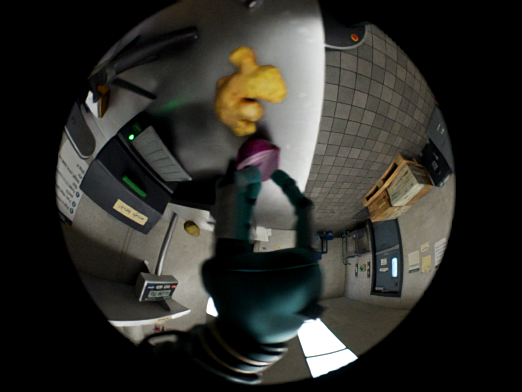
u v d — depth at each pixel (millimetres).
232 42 73
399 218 1196
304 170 239
